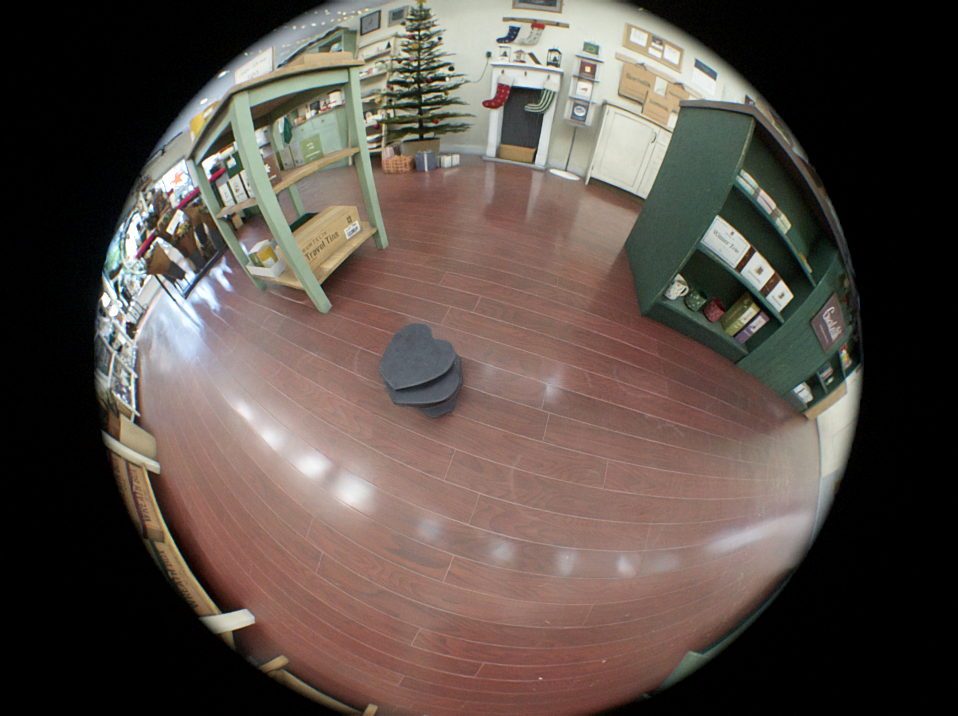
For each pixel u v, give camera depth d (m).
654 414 0.559
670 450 0.498
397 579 0.331
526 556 0.378
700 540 0.327
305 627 0.172
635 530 0.390
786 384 0.500
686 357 0.676
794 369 0.409
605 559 0.358
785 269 0.290
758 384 0.624
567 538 0.397
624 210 1.393
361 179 0.601
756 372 0.618
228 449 0.409
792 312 0.300
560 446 0.515
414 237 0.934
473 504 0.441
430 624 0.269
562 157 1.722
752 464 0.421
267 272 0.609
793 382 0.449
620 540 0.381
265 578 0.230
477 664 0.193
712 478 0.432
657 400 0.582
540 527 0.415
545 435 0.529
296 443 0.468
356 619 0.243
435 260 0.845
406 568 0.349
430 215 1.054
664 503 0.419
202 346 0.585
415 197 1.196
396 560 0.357
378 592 0.303
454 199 1.177
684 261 0.505
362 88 1.240
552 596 0.316
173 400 0.415
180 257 1.338
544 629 0.260
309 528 0.360
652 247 0.719
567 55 0.691
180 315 0.688
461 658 0.206
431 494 0.447
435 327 0.678
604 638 0.210
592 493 0.453
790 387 0.483
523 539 0.400
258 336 0.632
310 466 0.444
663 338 0.714
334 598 0.267
